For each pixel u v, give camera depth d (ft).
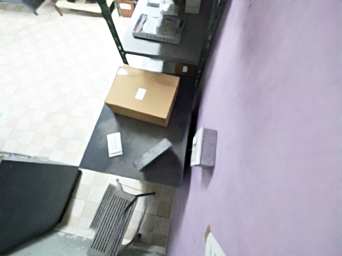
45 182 3.545
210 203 0.913
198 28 2.391
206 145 0.990
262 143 0.485
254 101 0.588
